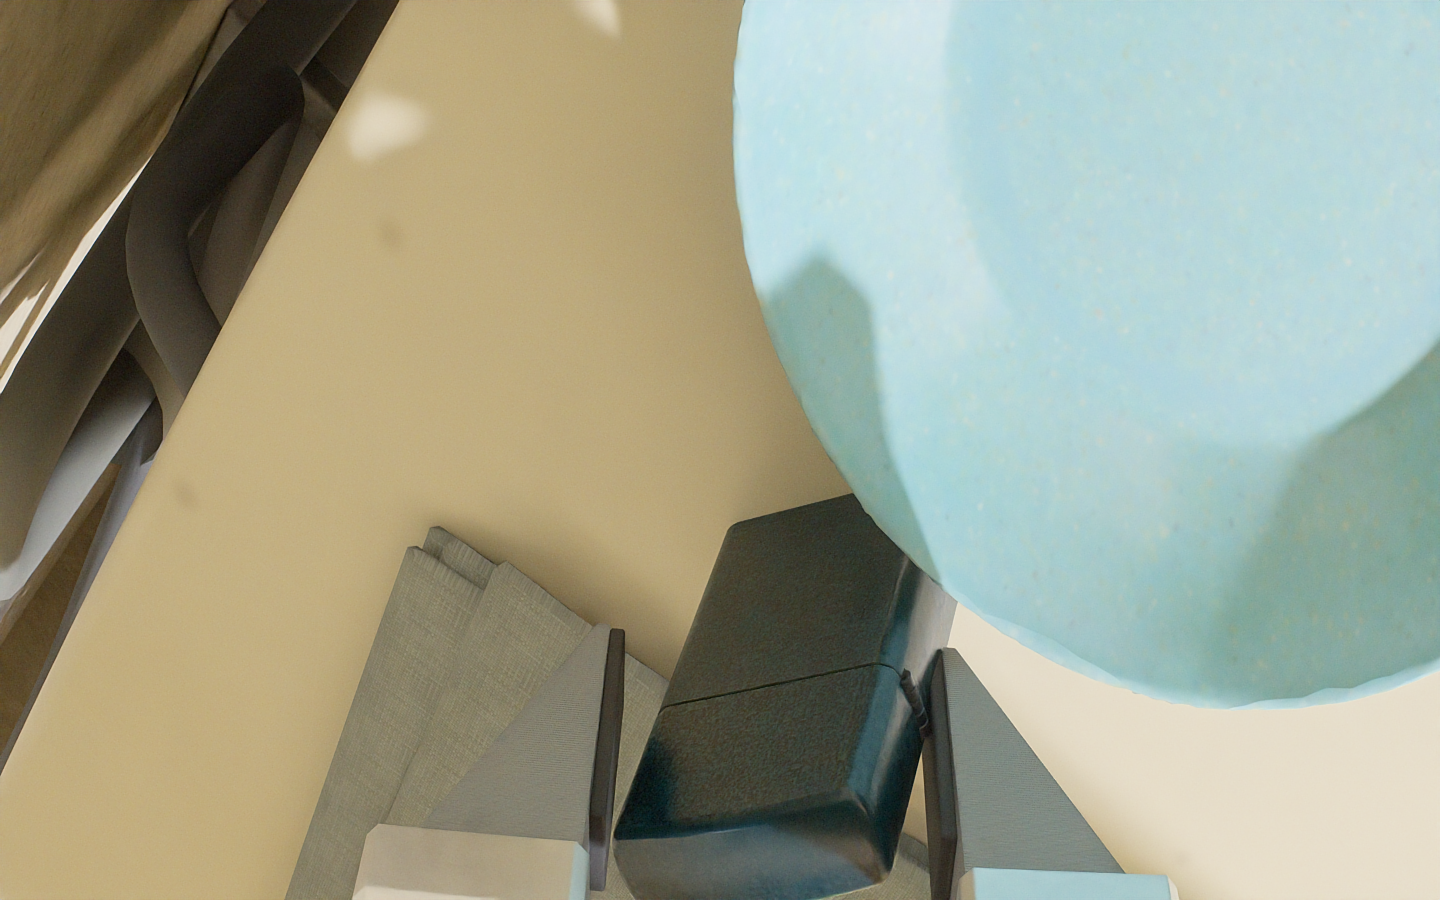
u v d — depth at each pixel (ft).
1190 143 0.725
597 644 0.802
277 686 1.062
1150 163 0.735
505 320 0.887
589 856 0.692
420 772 1.021
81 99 1.696
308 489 0.979
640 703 0.940
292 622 1.032
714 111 0.800
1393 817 0.868
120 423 1.863
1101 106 0.730
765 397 0.863
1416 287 0.722
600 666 0.790
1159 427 0.791
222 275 1.870
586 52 0.805
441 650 0.976
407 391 0.926
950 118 0.754
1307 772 0.871
